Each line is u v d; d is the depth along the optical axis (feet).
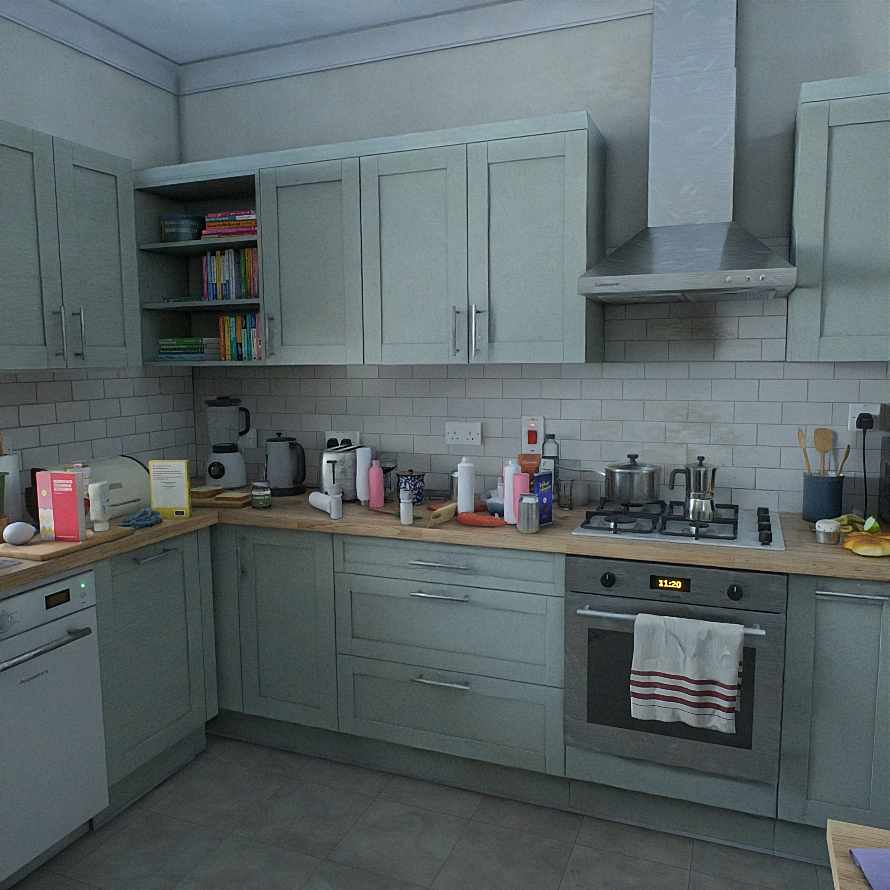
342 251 8.813
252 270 9.539
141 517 7.851
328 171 8.741
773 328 8.123
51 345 7.619
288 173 8.940
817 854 6.948
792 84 7.830
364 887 6.722
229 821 7.704
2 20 8.150
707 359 8.409
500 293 8.156
